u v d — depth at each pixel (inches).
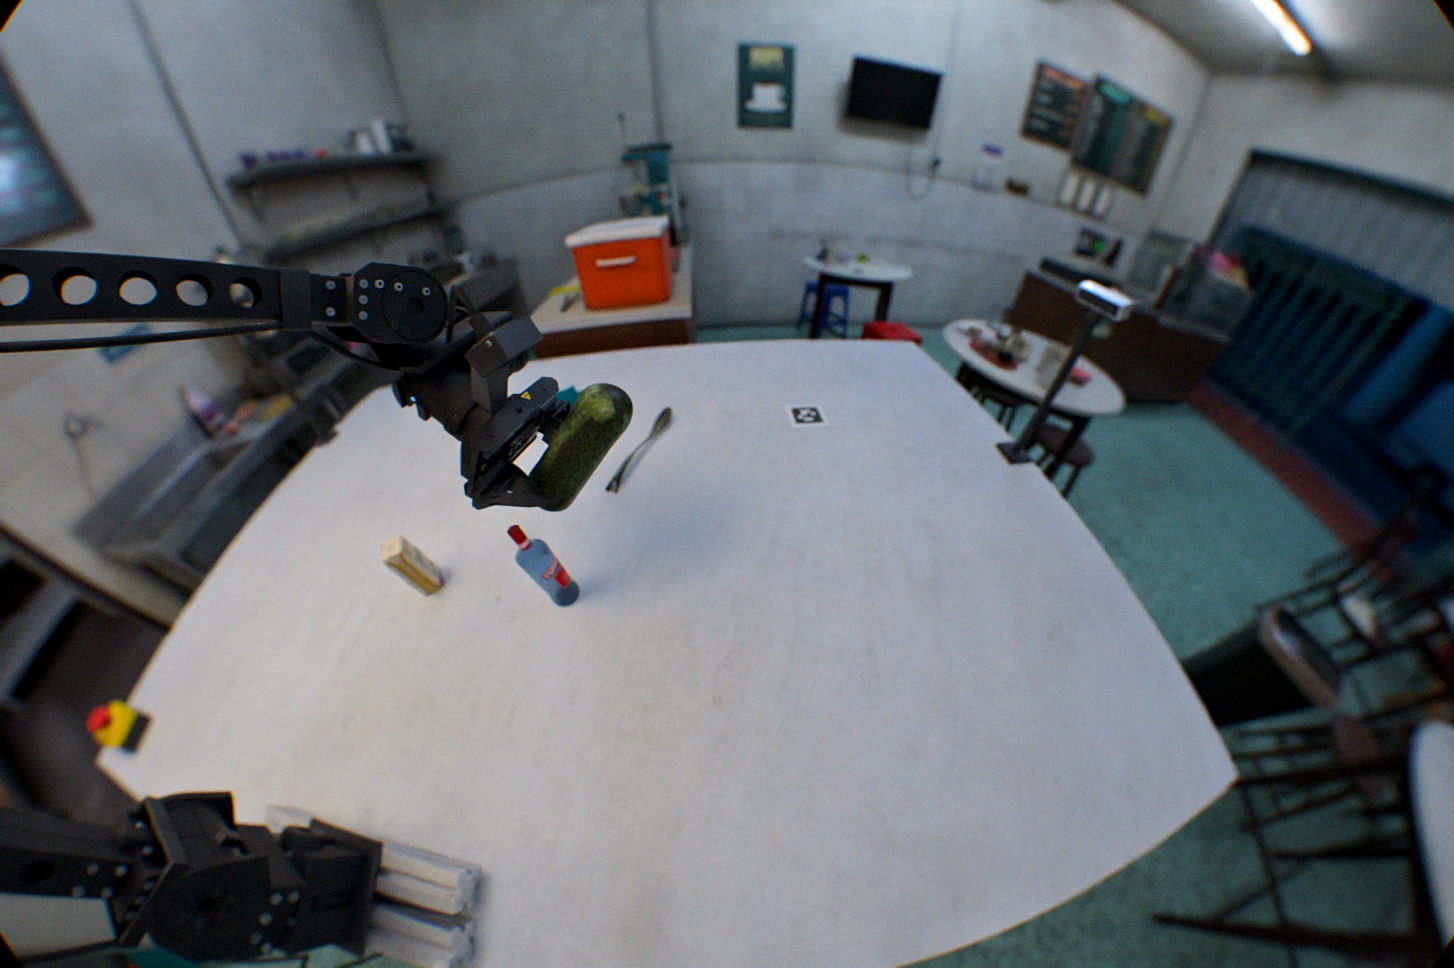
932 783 10.82
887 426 27.25
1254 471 64.92
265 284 4.48
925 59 61.39
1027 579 16.95
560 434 11.47
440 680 13.78
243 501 26.67
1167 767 8.74
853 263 83.13
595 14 51.55
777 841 9.91
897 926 7.36
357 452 27.46
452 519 21.20
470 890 7.56
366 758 10.61
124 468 17.83
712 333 119.72
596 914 7.94
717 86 68.77
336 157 38.92
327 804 8.74
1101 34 44.53
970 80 64.00
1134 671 12.27
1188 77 43.79
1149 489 61.79
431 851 8.58
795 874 9.04
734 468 24.07
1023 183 84.78
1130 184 77.56
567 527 20.69
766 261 107.72
